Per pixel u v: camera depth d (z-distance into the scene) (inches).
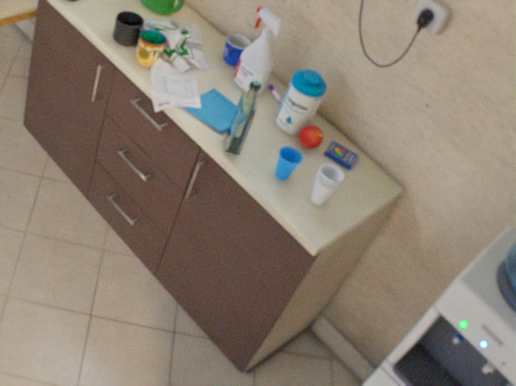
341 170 72.30
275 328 82.23
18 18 112.12
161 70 85.71
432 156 74.65
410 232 80.35
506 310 57.30
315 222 72.03
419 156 76.09
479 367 64.73
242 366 87.51
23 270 97.32
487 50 65.12
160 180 88.41
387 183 79.01
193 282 90.04
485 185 70.10
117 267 101.12
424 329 63.95
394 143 78.37
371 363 92.05
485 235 71.84
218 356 93.29
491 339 57.51
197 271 88.52
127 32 85.96
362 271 88.52
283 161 73.54
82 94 96.37
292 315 83.71
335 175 72.99
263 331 81.75
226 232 81.32
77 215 106.75
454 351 66.89
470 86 68.05
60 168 108.53
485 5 63.65
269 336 83.19
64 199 108.56
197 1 96.80
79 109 98.28
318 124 84.39
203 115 80.52
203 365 91.81
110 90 90.67
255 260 78.77
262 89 85.45
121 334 92.97
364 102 80.00
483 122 68.09
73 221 105.73
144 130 87.61
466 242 74.18
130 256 103.07
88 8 92.70
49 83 102.63
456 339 63.08
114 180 97.11
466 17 65.84
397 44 73.73
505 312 57.10
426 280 80.41
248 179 74.77
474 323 58.64
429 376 67.27
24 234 102.00
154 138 86.49
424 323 63.68
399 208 80.64
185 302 93.10
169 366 90.73
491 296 58.23
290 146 80.21
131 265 101.89
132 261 102.47
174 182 86.20
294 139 81.30
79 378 86.85
